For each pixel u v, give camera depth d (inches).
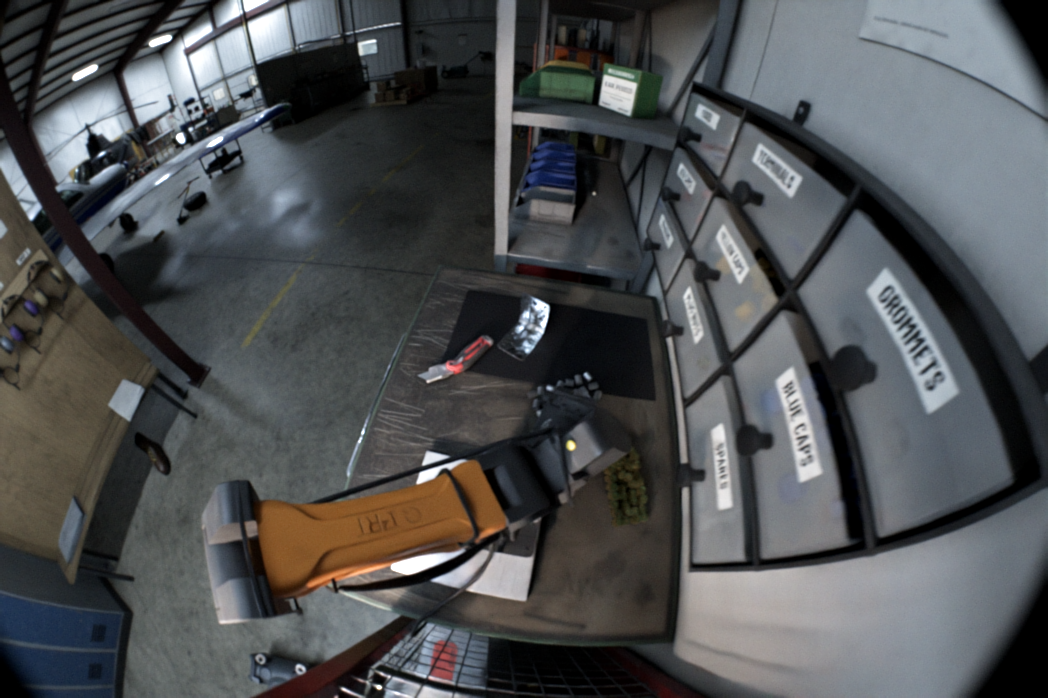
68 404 24.96
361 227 102.26
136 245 112.59
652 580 14.66
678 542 16.14
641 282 33.92
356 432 57.26
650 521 17.14
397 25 331.46
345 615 35.56
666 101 28.82
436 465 11.78
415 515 7.77
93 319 31.78
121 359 39.83
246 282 85.19
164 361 64.02
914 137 3.44
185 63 323.11
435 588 14.66
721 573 11.38
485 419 21.87
